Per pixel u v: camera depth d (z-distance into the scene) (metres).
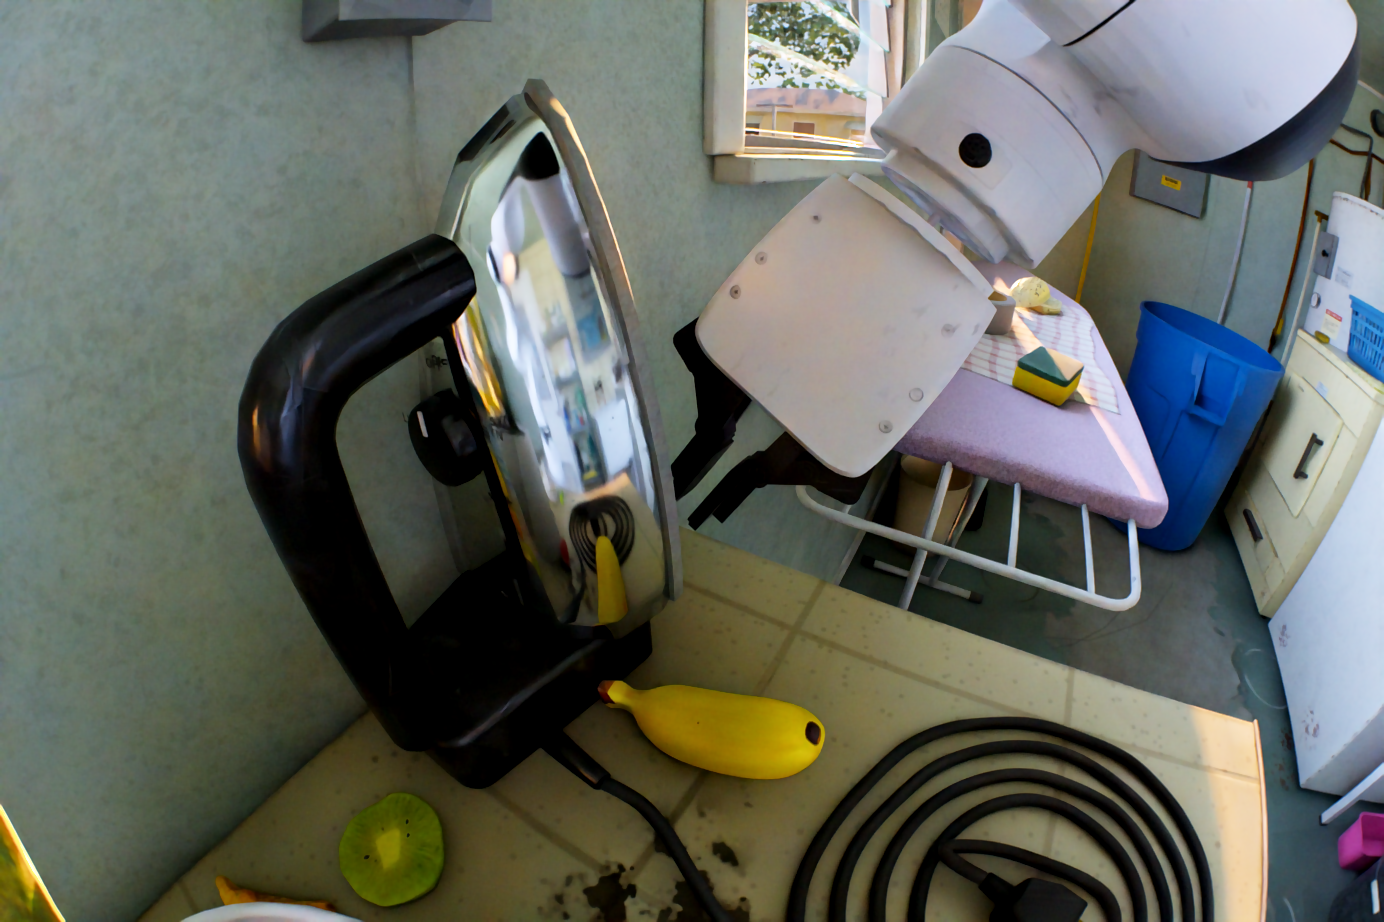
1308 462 1.070
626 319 0.180
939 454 0.469
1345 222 0.984
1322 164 1.120
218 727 0.162
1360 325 0.923
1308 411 1.100
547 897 0.161
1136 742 0.198
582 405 0.175
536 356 0.162
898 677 0.249
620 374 0.183
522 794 0.198
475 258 0.148
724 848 0.182
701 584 0.305
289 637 0.193
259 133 0.125
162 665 0.137
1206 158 0.090
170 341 0.123
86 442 0.102
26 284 0.069
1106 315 2.223
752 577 0.310
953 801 0.192
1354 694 0.611
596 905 0.160
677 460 0.274
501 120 0.146
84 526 0.105
